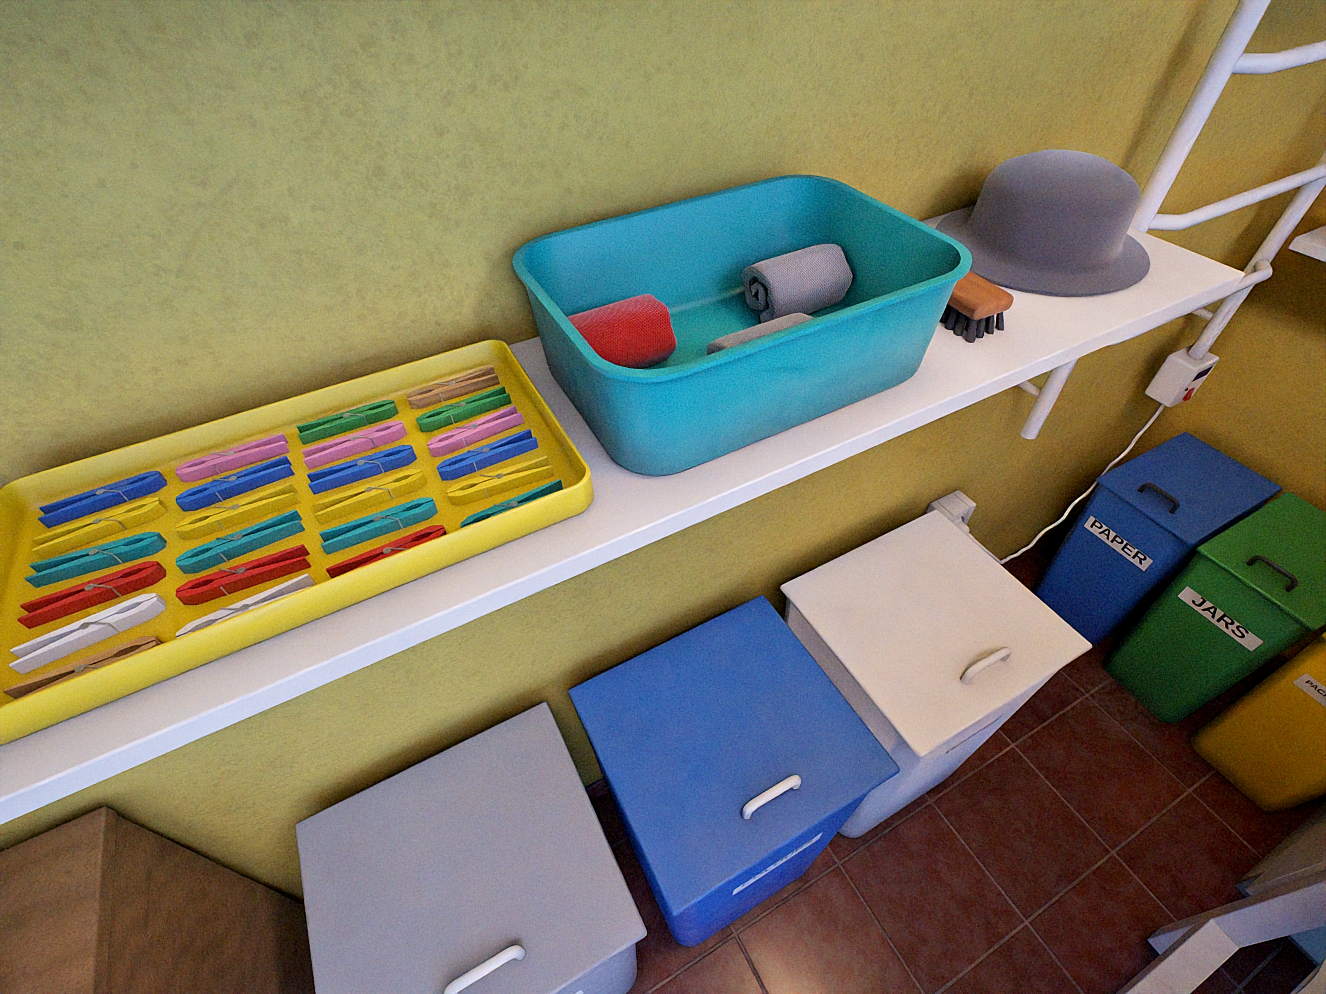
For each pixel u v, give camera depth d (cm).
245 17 36.6
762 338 40.1
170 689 35.5
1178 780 140.5
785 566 114.3
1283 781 128.8
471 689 91.6
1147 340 126.7
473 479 44.3
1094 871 128.8
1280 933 94.4
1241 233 116.1
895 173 67.5
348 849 83.1
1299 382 130.4
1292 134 102.0
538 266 51.1
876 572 111.2
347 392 50.4
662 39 48.0
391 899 79.1
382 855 82.5
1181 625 135.5
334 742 84.2
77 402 44.9
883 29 56.2
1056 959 119.3
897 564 112.2
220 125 39.1
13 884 64.6
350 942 76.1
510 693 97.4
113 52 35.0
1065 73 70.0
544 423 49.3
